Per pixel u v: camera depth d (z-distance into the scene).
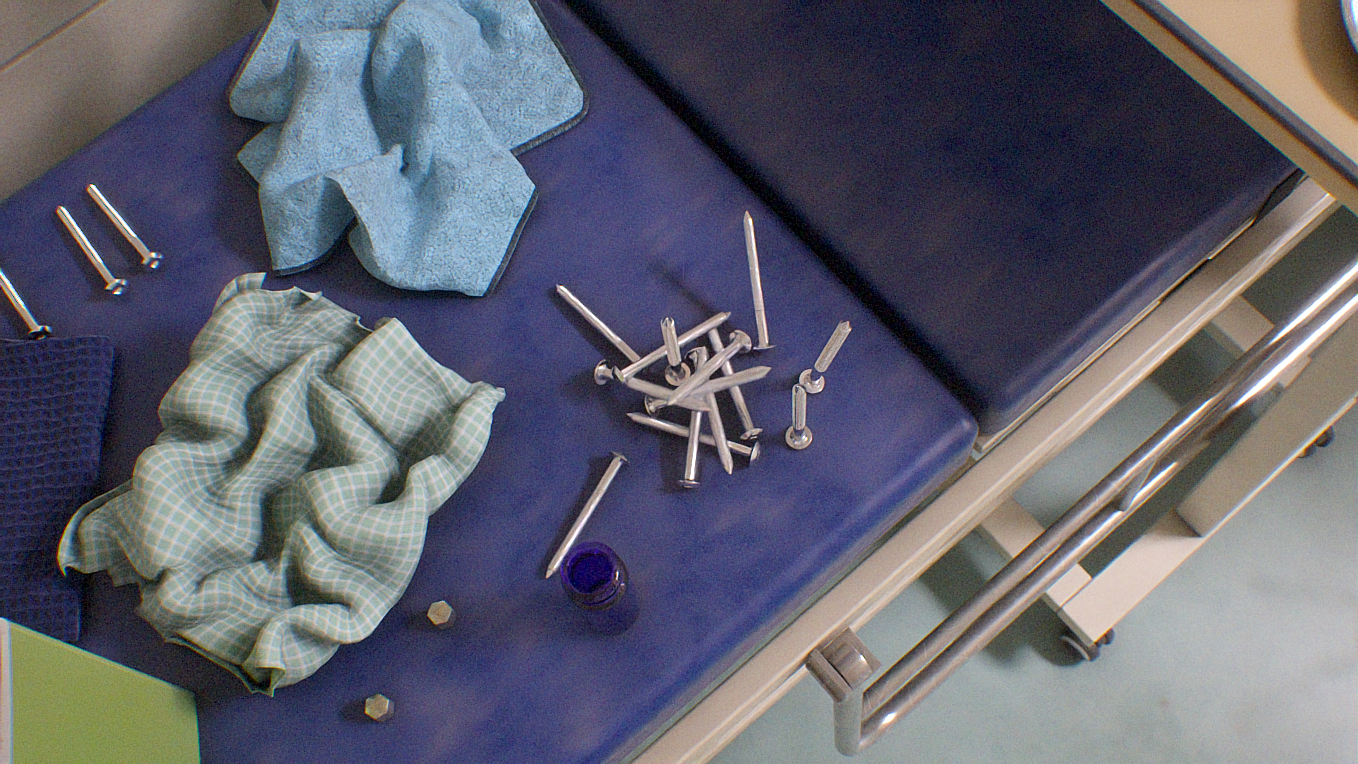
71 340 0.886
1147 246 0.885
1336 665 1.559
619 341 0.873
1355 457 1.644
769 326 0.881
